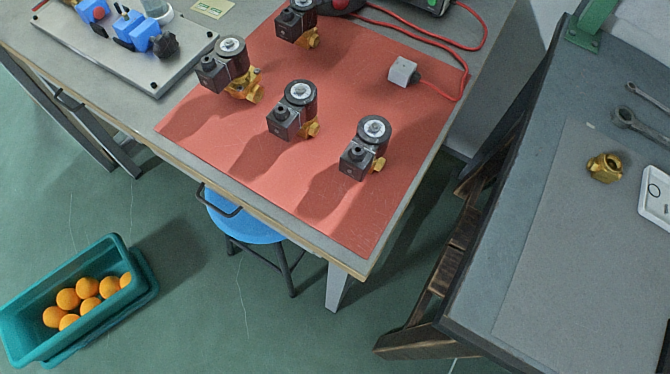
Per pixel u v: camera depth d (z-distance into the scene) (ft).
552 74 1.938
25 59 1.990
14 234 4.137
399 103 1.807
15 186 4.446
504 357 1.282
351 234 1.487
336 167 1.632
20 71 2.898
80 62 1.938
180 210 4.336
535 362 1.266
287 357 3.613
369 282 3.975
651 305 1.345
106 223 4.240
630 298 1.363
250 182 1.591
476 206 4.414
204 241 4.163
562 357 1.266
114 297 3.327
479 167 3.771
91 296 3.659
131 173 4.382
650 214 1.490
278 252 2.948
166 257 4.067
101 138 3.697
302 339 3.696
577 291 1.381
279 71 1.895
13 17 2.164
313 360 3.604
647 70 1.999
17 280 3.874
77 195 4.404
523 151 1.695
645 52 2.171
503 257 1.455
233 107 1.781
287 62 1.925
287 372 3.547
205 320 3.762
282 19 1.700
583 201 1.569
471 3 2.205
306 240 1.490
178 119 1.744
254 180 1.596
